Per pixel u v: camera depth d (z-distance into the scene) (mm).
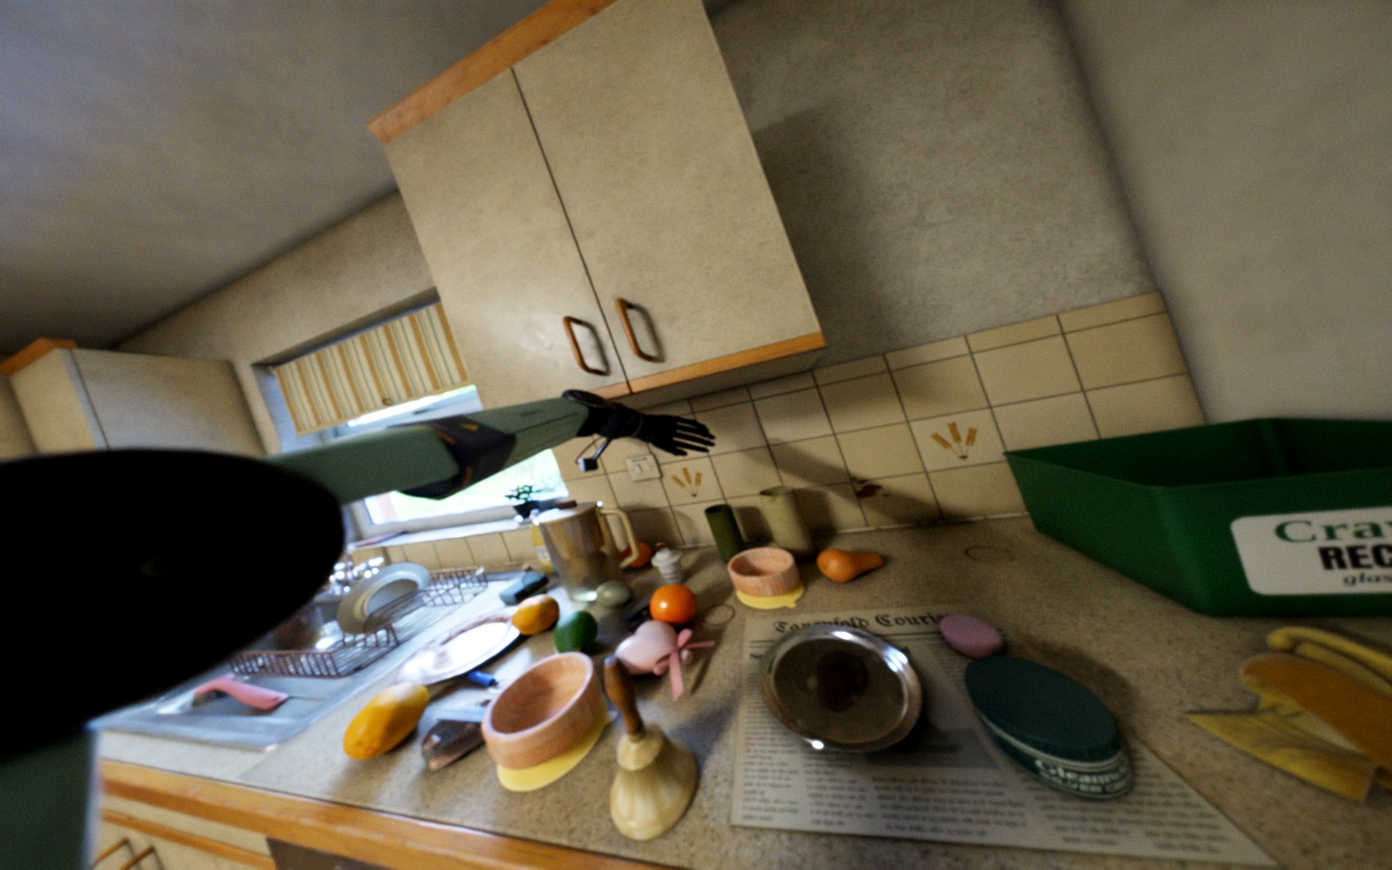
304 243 1109
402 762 377
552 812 292
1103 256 593
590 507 706
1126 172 564
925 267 664
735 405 785
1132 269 585
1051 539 555
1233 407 538
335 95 722
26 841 76
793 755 297
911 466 702
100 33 566
